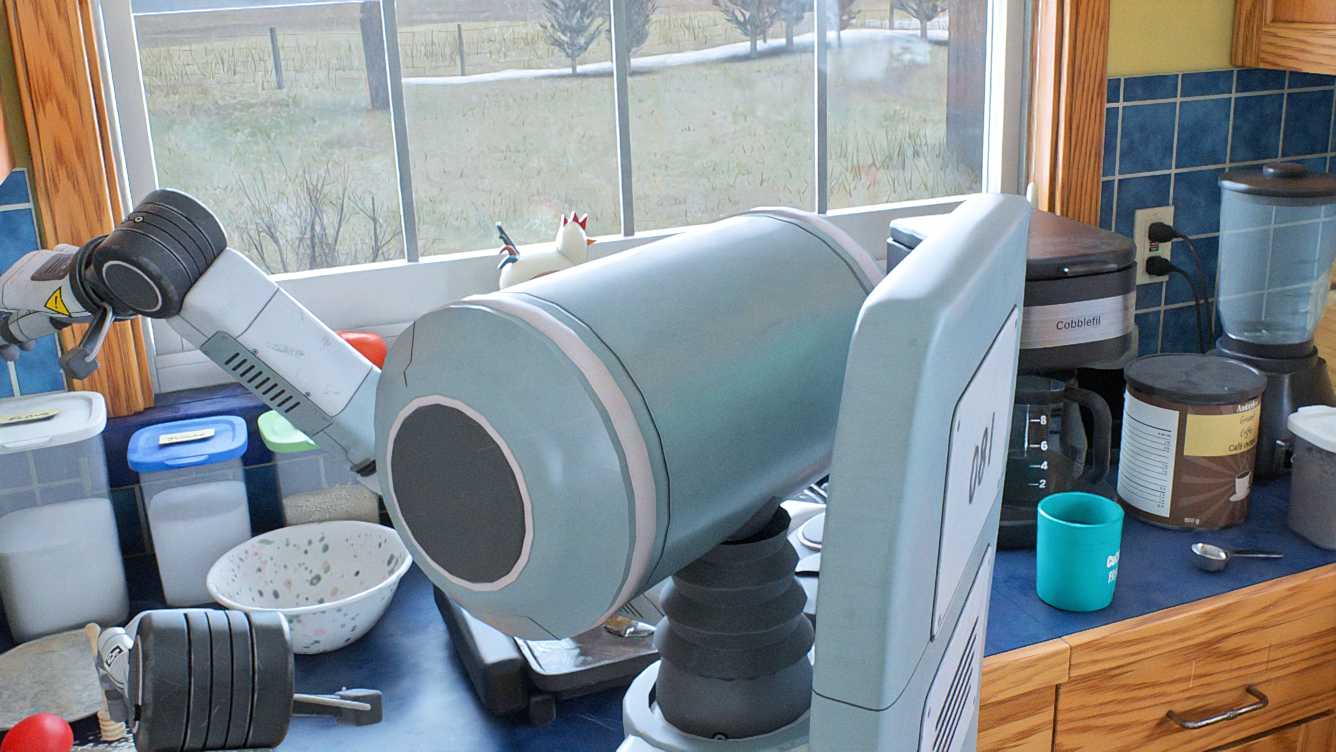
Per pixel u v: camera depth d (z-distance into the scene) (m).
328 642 1.207
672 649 0.543
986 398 0.481
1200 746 1.335
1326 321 1.797
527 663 1.083
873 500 0.382
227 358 0.919
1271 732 1.380
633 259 0.514
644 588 0.476
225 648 0.610
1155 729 1.301
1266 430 1.514
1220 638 1.299
